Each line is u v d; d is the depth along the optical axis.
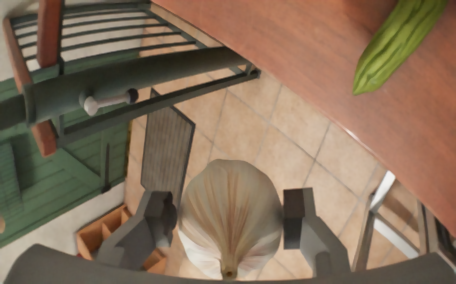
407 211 0.885
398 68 0.196
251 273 1.469
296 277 1.289
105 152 1.758
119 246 0.111
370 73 0.207
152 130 1.715
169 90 1.557
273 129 1.210
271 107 1.194
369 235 0.759
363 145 0.253
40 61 0.384
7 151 1.068
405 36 0.175
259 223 0.123
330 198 1.103
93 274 0.089
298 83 0.284
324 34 0.254
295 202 0.115
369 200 0.927
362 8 0.223
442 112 0.189
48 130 0.482
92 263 0.094
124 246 0.114
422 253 0.262
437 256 0.067
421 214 0.328
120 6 1.345
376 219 0.856
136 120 1.815
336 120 0.266
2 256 1.189
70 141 0.527
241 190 0.123
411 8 0.164
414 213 0.864
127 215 2.087
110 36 1.411
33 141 1.203
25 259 0.092
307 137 1.119
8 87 0.956
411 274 0.067
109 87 0.511
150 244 0.128
